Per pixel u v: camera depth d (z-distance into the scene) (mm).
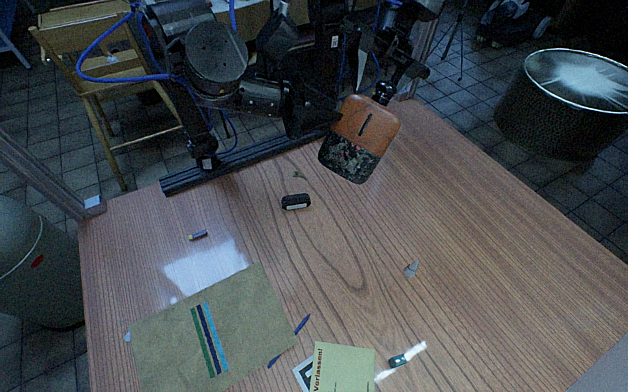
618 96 1761
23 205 1045
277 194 871
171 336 636
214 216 823
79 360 1247
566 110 1730
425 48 1009
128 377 591
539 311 672
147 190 877
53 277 1104
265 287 701
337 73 2247
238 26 1575
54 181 703
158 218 818
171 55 331
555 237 788
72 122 2178
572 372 600
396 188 887
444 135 1031
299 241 777
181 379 588
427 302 683
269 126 2162
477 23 3209
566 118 1755
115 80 353
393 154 973
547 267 737
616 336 641
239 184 893
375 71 2618
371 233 793
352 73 457
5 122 2175
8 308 1056
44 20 1494
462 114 2258
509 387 584
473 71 2626
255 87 361
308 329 647
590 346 629
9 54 2764
